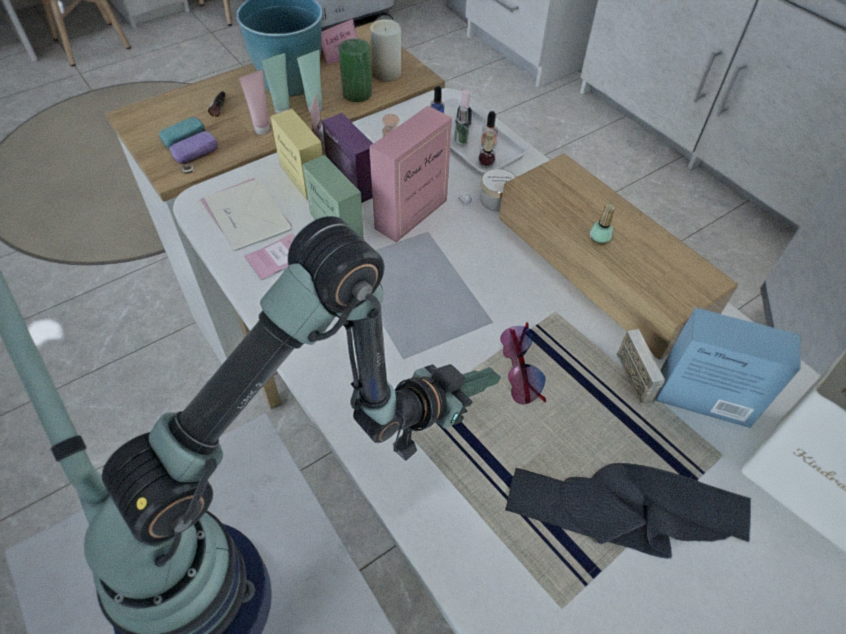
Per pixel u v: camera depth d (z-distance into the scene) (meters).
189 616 0.661
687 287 1.040
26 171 2.439
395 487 0.924
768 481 0.914
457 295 1.139
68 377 1.902
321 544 0.860
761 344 0.887
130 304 2.070
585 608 0.830
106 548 0.595
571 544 0.878
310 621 0.803
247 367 0.554
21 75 2.823
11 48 2.950
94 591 0.820
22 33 2.791
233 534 0.821
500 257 1.196
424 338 1.082
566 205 1.152
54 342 1.977
